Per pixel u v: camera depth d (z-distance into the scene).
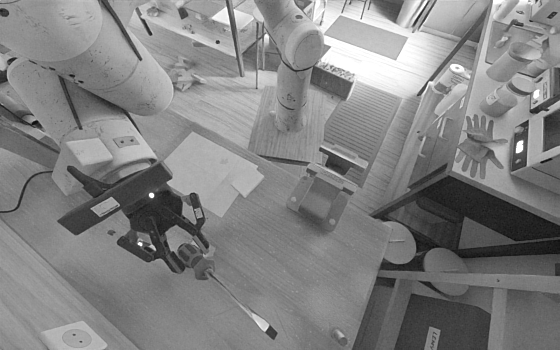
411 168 1.489
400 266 1.328
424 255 1.127
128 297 0.499
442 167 0.802
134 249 0.298
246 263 0.538
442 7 2.320
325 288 0.515
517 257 0.949
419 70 2.272
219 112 1.944
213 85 2.107
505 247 0.942
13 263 0.458
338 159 0.561
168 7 2.205
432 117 1.714
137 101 0.296
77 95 0.270
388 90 2.120
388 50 2.417
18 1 0.154
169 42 2.418
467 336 0.528
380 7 2.865
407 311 0.779
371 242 0.567
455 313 0.593
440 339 0.592
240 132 1.842
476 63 0.977
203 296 0.503
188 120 0.750
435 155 0.898
